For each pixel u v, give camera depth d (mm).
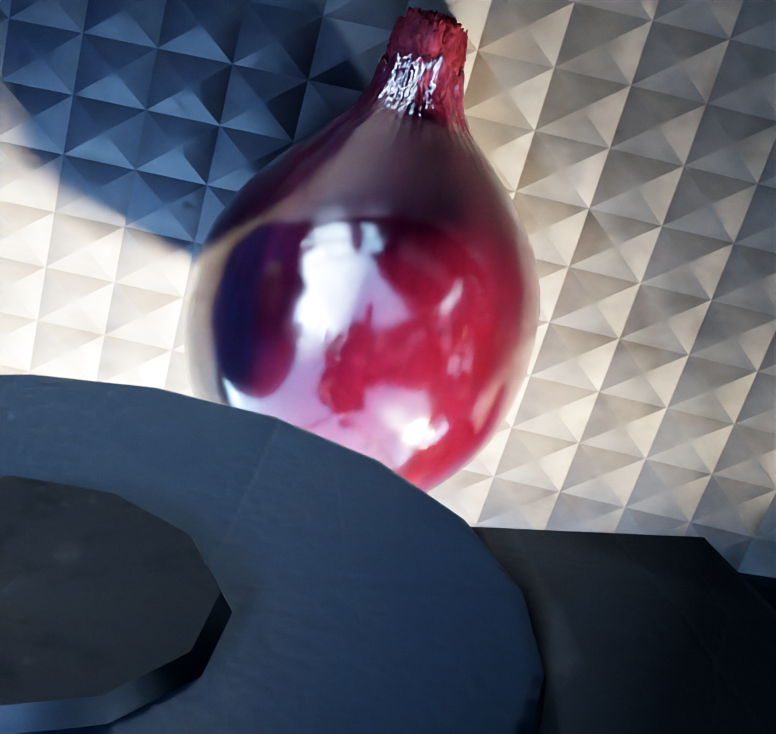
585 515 129
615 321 119
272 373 104
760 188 111
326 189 104
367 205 102
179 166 119
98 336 128
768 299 115
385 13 109
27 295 127
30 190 122
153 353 128
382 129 106
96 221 123
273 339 103
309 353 102
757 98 107
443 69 106
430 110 106
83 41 115
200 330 108
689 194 112
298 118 115
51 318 128
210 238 109
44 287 127
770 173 110
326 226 102
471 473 128
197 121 116
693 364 119
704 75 107
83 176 121
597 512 128
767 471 123
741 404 120
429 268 101
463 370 103
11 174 122
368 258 101
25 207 123
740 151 109
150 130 118
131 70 115
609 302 118
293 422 104
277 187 106
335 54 112
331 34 111
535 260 108
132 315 127
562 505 128
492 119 112
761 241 113
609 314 118
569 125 111
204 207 120
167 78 115
